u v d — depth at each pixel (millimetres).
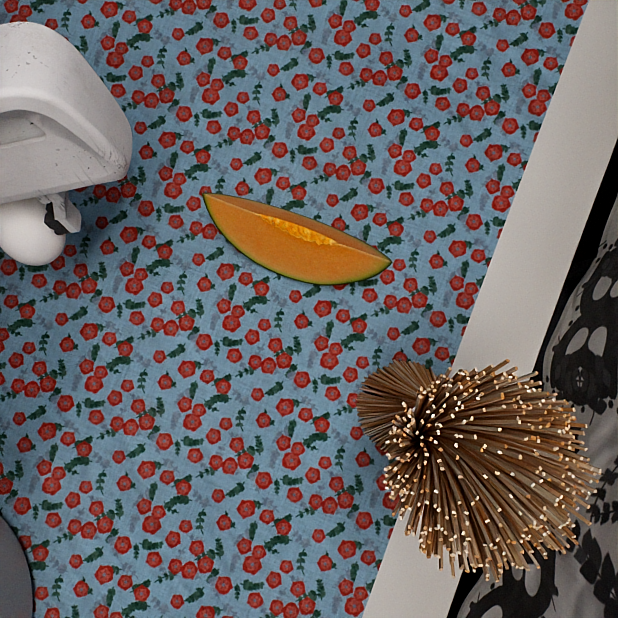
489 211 449
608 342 356
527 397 247
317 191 451
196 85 459
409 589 430
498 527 241
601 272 417
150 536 434
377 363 441
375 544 432
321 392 440
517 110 454
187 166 454
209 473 437
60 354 445
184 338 444
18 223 325
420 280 445
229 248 449
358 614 428
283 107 457
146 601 431
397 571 431
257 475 436
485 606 399
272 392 441
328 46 460
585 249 1152
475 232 448
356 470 436
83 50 462
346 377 441
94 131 254
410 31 460
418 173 451
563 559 321
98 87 267
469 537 224
